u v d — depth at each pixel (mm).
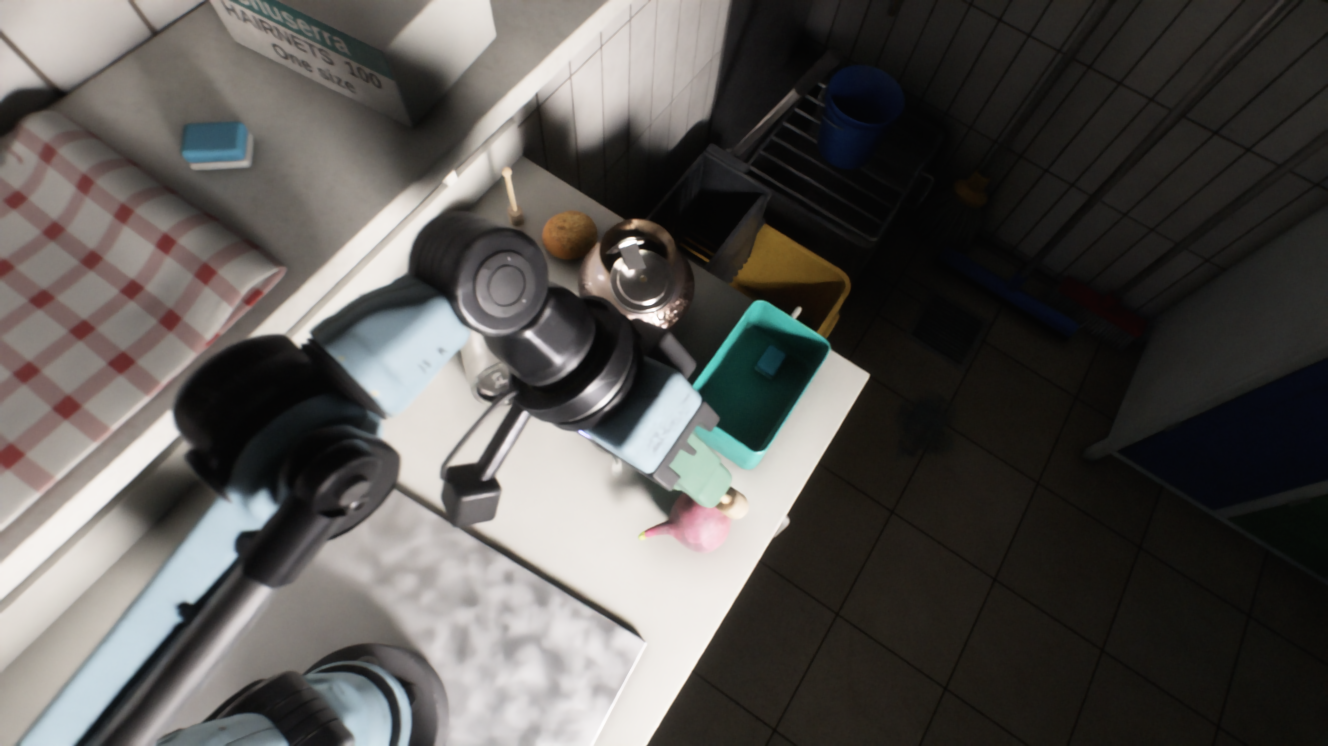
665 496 858
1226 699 1708
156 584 254
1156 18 1456
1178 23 1441
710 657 1633
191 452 254
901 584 1741
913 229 2166
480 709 735
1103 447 1836
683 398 357
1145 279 1954
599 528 835
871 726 1608
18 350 413
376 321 271
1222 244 1749
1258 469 1570
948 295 2084
